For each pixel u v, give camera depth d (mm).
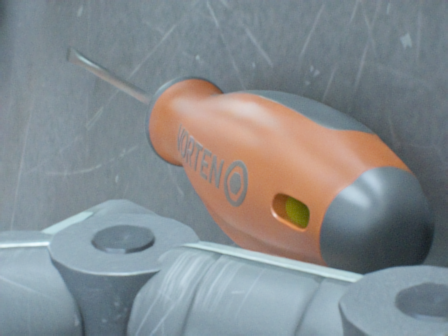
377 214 163
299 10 220
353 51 203
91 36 315
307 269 115
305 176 170
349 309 106
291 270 114
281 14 226
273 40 227
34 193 345
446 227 176
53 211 329
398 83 190
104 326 117
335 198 165
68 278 117
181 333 113
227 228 192
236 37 241
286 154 175
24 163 356
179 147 210
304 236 168
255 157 179
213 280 114
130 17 292
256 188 177
